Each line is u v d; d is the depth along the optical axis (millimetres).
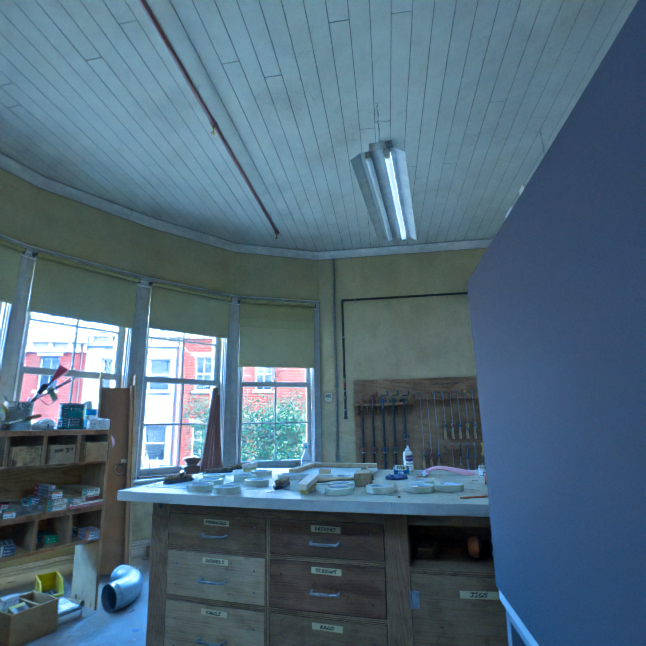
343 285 4926
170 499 1675
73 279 3430
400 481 1928
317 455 4466
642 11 357
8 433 2207
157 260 4111
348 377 4655
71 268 3431
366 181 2645
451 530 1796
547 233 600
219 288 4536
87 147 3016
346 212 4081
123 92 2516
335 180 3530
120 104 2612
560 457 590
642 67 365
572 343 540
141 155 3132
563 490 583
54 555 3009
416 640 1395
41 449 2316
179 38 2164
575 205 512
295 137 2979
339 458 4456
